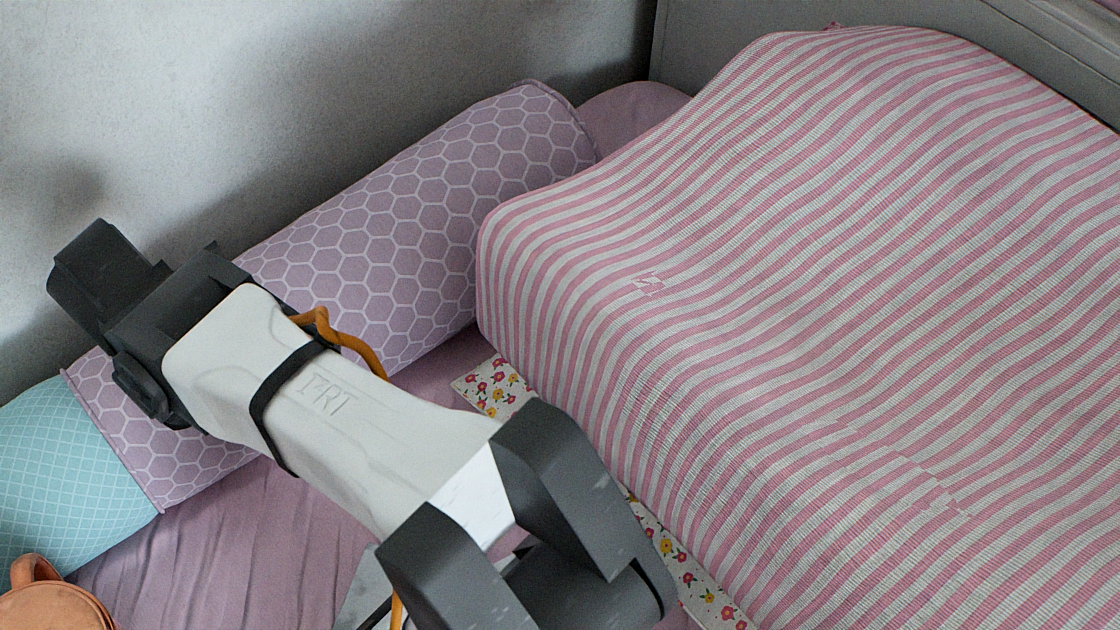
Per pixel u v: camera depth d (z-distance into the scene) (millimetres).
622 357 600
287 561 890
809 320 611
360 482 410
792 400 579
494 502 418
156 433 823
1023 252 595
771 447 556
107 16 713
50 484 818
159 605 897
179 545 916
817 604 549
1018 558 496
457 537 375
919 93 639
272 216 945
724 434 568
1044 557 493
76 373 841
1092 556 488
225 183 885
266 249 846
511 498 419
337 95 879
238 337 478
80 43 717
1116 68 647
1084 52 657
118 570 917
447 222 823
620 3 985
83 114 760
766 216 636
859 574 525
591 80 1048
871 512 529
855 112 637
